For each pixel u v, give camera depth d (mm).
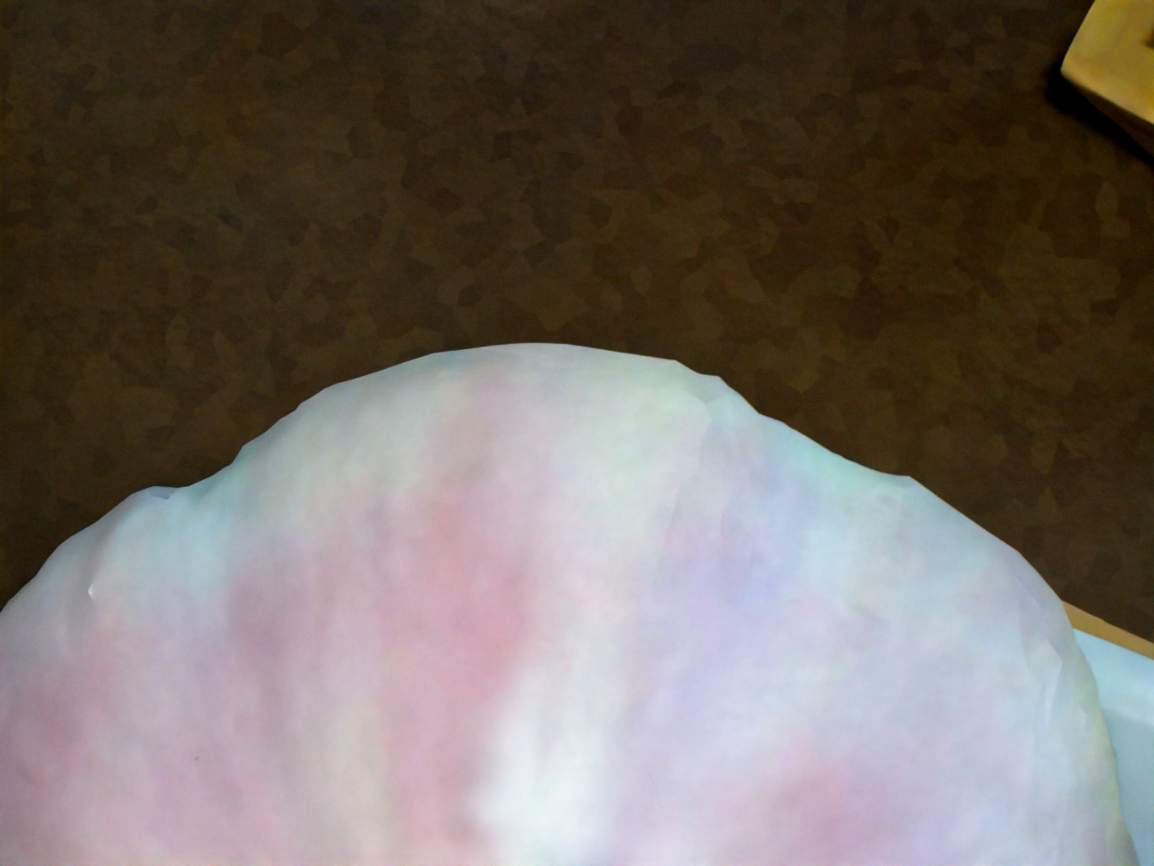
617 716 89
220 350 274
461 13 276
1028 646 95
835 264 252
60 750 99
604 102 267
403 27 278
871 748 89
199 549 102
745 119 260
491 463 95
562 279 262
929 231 249
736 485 96
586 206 264
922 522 98
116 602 102
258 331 273
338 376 268
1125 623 229
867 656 91
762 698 90
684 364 254
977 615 94
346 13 282
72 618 103
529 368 101
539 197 266
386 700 91
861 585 94
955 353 244
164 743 96
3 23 298
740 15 264
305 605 95
